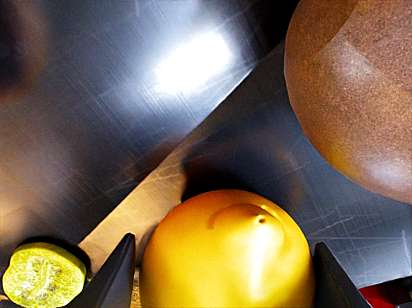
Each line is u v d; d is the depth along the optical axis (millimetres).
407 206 151
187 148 139
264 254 105
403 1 60
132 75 123
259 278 105
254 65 118
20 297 195
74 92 128
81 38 116
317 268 125
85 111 132
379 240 165
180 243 112
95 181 152
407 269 176
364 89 65
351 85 66
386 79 62
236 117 130
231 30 112
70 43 117
